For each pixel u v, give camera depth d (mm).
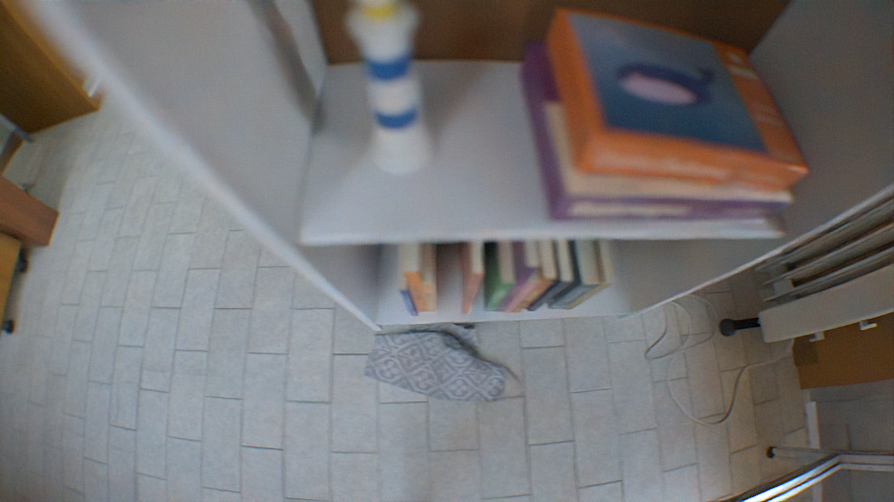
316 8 285
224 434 604
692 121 230
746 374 696
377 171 303
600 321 729
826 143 246
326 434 623
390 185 298
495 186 303
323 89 337
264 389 644
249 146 204
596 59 246
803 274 575
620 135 218
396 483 599
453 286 671
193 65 139
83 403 583
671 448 636
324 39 321
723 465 621
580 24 263
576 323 726
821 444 608
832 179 245
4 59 531
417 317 646
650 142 218
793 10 244
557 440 640
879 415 458
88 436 557
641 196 254
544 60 301
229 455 590
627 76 242
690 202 265
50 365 600
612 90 234
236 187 191
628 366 697
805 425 649
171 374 635
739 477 610
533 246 413
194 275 718
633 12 296
